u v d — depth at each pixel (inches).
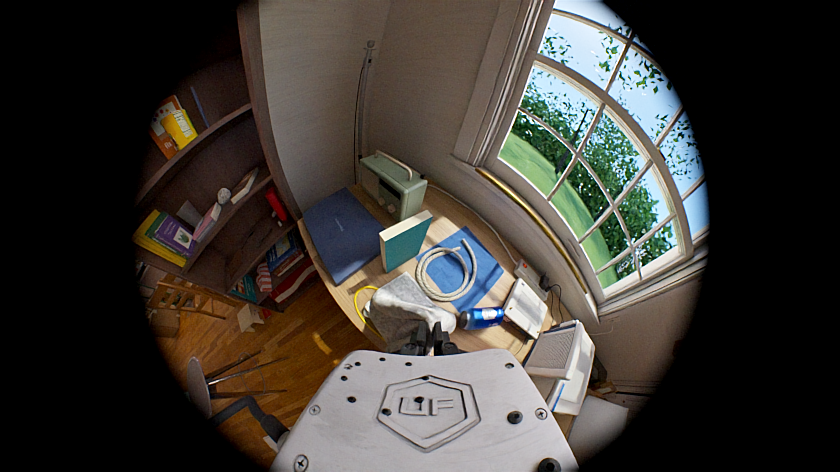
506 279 16.77
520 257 19.37
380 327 11.10
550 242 14.06
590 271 9.75
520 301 13.38
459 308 13.92
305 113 13.95
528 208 16.83
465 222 21.31
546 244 15.54
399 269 15.64
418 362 1.99
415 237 12.50
